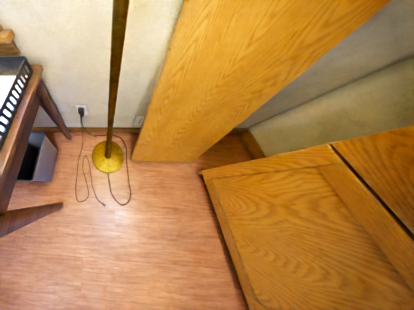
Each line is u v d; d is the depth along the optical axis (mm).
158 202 881
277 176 500
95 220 853
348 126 597
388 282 304
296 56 398
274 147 857
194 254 746
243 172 616
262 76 451
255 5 318
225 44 384
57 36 460
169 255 751
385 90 519
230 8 325
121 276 722
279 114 831
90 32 444
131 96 731
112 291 696
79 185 963
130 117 936
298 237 445
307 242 426
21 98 447
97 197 918
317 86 616
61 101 798
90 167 1022
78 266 752
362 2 304
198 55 411
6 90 473
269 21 339
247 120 911
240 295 663
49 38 467
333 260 377
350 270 351
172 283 697
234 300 656
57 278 733
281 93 665
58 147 1122
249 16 334
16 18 416
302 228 436
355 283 344
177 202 874
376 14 373
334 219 376
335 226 374
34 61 554
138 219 842
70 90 707
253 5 318
